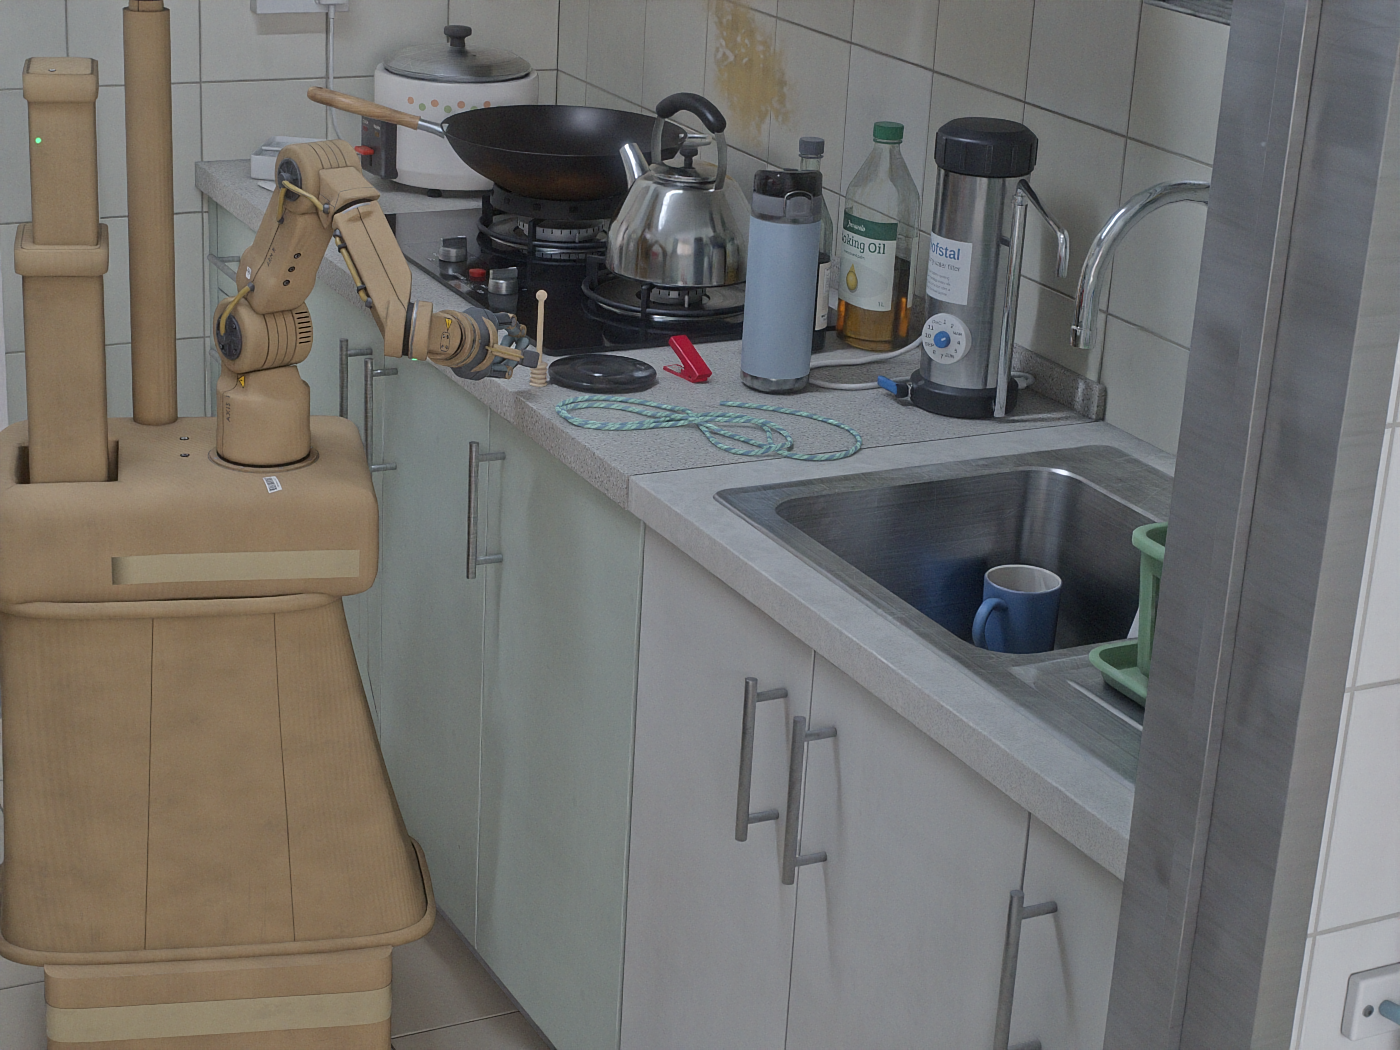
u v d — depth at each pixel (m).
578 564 2.800
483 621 3.076
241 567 2.834
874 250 3.045
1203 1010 1.456
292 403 2.852
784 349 2.883
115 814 2.879
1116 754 2.032
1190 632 1.427
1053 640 2.665
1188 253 2.713
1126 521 2.612
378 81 3.726
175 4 3.784
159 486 2.802
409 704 3.347
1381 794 1.407
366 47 3.943
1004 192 2.778
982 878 2.128
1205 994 1.453
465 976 3.366
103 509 2.777
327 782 2.936
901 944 2.262
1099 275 2.375
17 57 3.704
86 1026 2.911
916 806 2.211
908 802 2.222
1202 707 1.408
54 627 2.809
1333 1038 1.458
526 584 2.940
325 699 2.910
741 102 3.562
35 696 2.838
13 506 2.759
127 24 2.828
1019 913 2.012
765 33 3.479
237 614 2.836
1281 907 1.394
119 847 2.891
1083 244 2.879
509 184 3.411
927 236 3.170
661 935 2.720
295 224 2.707
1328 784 1.379
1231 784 1.409
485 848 3.157
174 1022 2.932
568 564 2.824
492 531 3.015
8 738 2.858
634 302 3.207
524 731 2.997
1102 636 2.659
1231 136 1.346
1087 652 2.228
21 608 2.797
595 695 2.799
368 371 3.221
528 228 3.420
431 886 3.116
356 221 2.636
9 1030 3.184
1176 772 1.453
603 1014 2.882
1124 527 2.616
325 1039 2.981
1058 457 2.737
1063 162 2.896
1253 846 1.398
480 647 3.094
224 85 3.859
